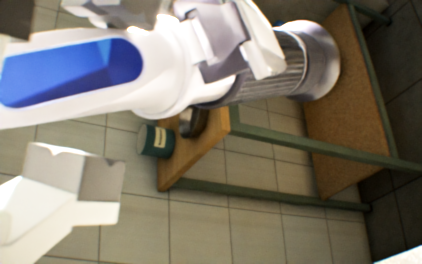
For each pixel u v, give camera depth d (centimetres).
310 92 21.0
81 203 8.9
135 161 130.9
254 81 15.0
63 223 8.4
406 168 129.2
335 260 148.6
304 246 145.2
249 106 163.8
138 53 11.1
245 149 153.0
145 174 130.4
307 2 170.5
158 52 11.4
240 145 152.8
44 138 120.4
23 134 117.9
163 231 124.4
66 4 9.8
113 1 9.2
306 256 143.6
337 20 162.0
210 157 144.4
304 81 19.1
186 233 127.5
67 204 8.5
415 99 153.4
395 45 166.7
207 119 106.7
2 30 5.5
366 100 141.3
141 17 10.1
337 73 20.8
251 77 14.7
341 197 164.2
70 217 8.6
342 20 159.3
